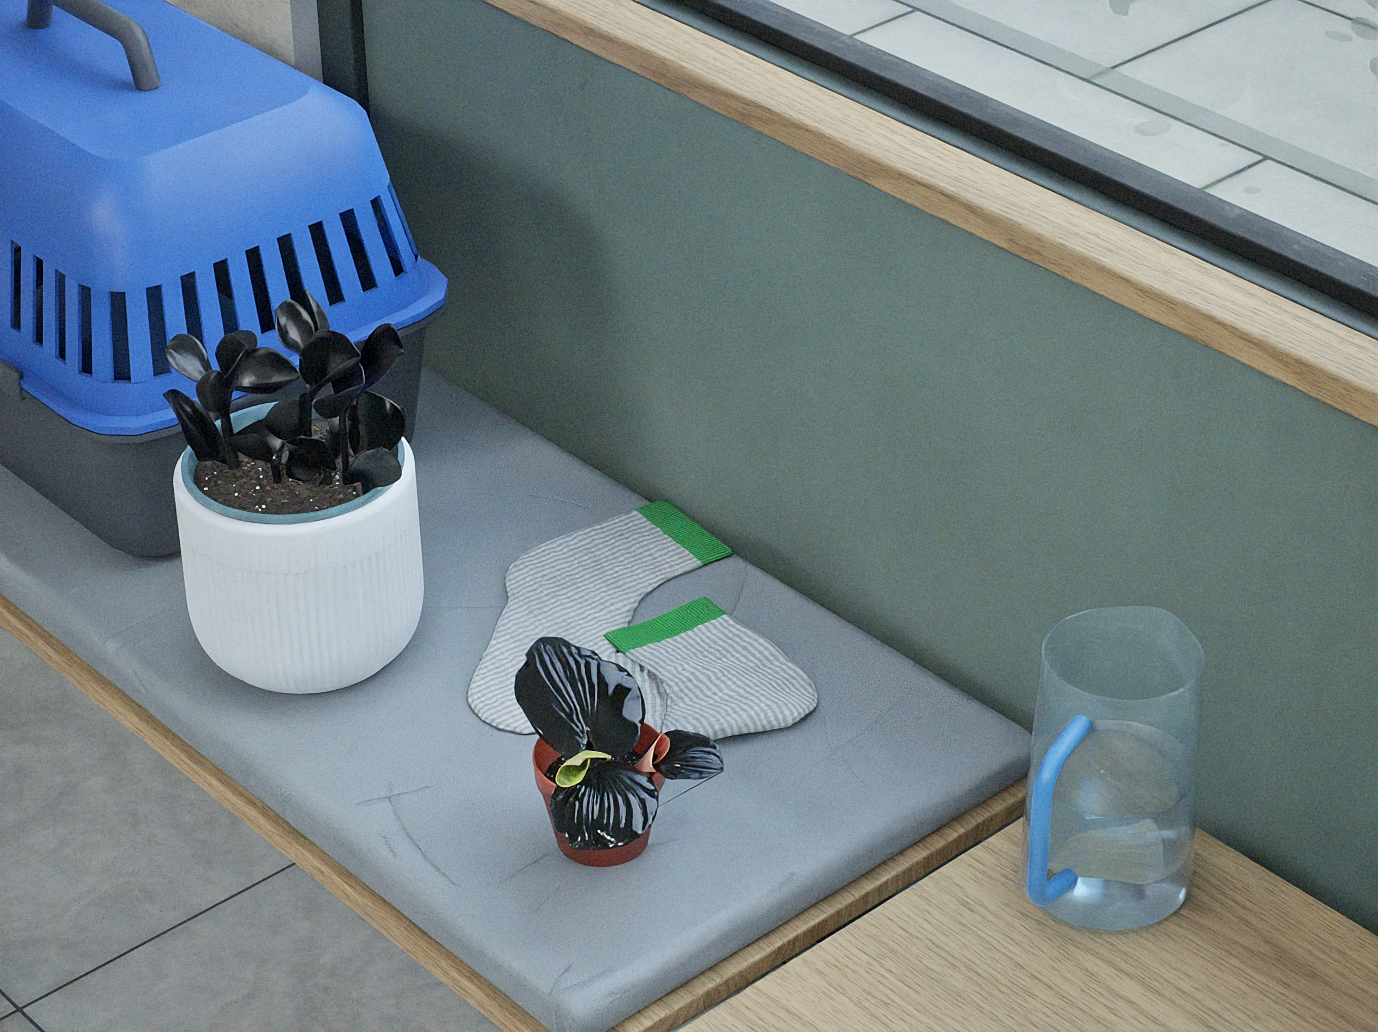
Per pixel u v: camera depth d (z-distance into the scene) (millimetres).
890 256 2198
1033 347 2120
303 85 2233
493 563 2253
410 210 2658
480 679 2127
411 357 2320
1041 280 2088
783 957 1966
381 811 2015
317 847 2043
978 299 2144
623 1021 1899
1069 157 2036
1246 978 1877
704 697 2098
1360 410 1824
